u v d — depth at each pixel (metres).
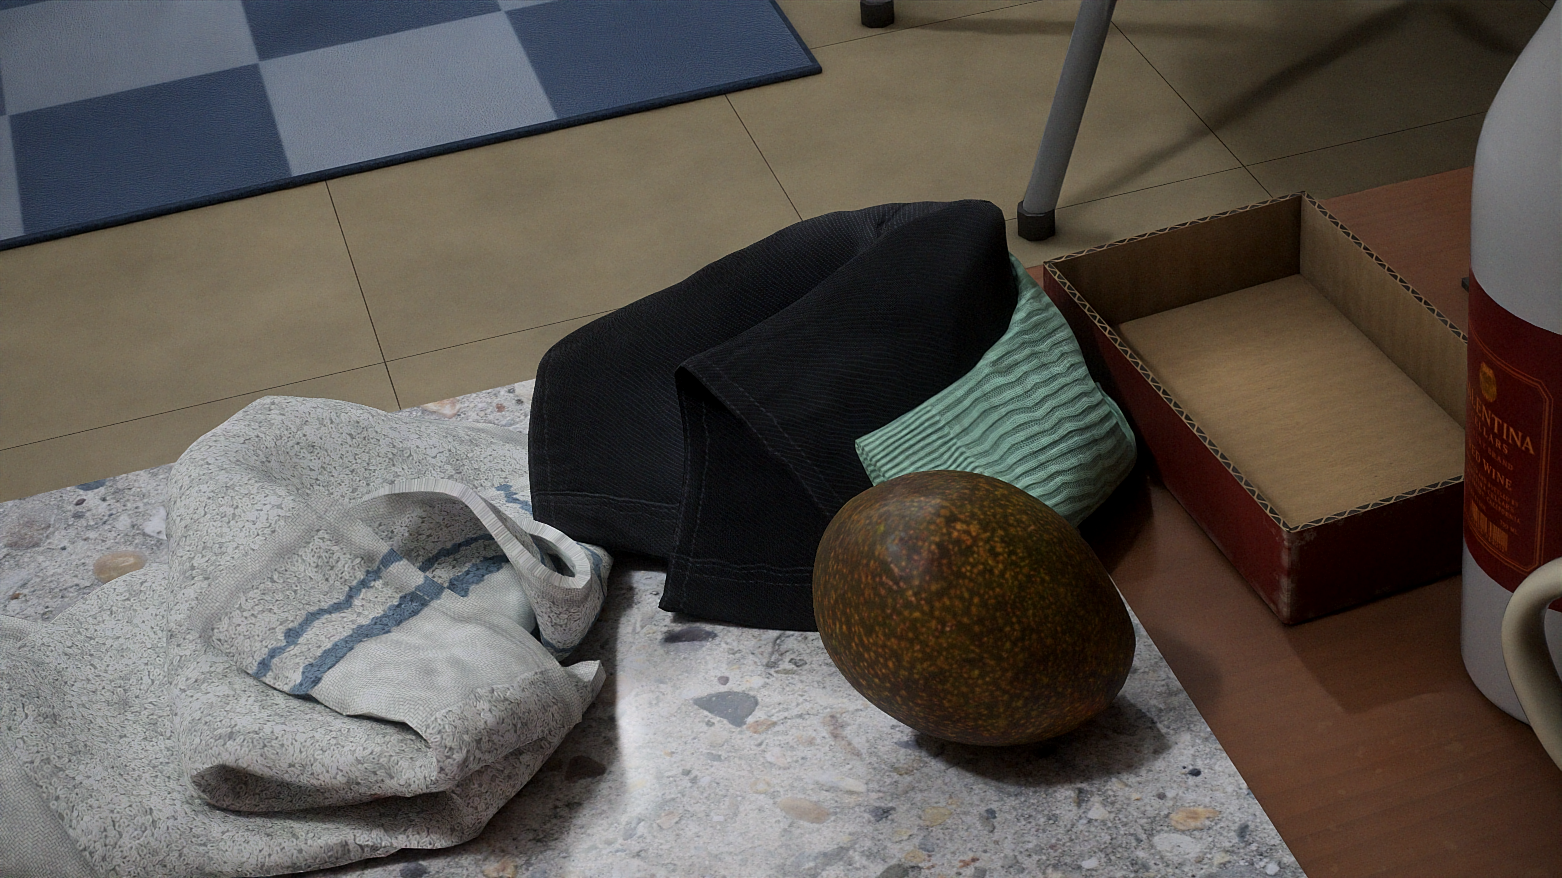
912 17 2.193
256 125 2.129
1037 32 2.153
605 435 0.904
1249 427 0.904
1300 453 0.890
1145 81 2.074
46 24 2.311
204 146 2.109
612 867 0.766
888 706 0.764
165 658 0.820
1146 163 1.975
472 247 1.962
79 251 2.007
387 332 1.879
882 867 0.757
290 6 2.296
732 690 0.823
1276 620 0.829
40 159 2.116
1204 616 0.834
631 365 0.913
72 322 1.927
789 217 1.957
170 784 0.781
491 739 0.759
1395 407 0.906
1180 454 0.865
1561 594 0.705
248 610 0.791
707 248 1.932
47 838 0.760
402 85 2.162
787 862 0.762
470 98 2.134
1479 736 0.780
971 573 0.741
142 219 2.036
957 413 0.844
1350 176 1.936
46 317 1.935
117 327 1.916
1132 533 0.870
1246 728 0.791
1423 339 0.902
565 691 0.791
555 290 1.904
